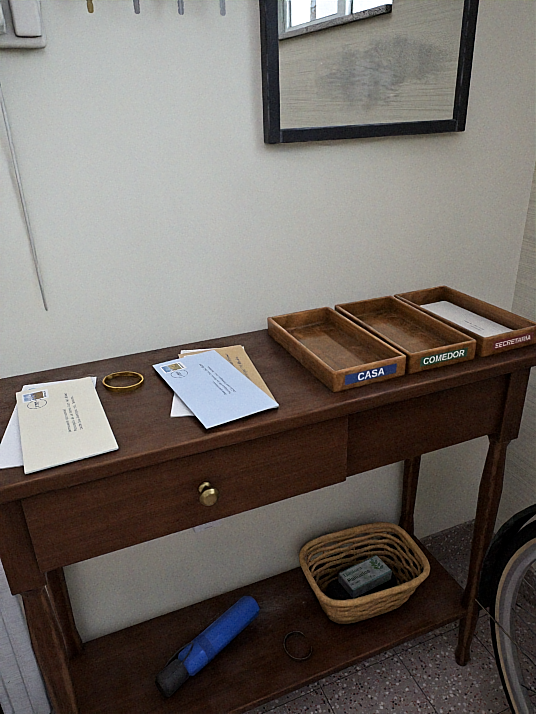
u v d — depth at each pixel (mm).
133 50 792
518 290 1258
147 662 1089
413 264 1129
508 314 986
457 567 1516
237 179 921
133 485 707
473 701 1182
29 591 719
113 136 824
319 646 1109
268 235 981
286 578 1268
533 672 1237
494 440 993
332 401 785
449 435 937
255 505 800
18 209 812
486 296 1242
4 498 636
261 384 826
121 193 859
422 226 1102
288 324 1019
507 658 1026
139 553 1137
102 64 784
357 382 815
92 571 1109
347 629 1142
